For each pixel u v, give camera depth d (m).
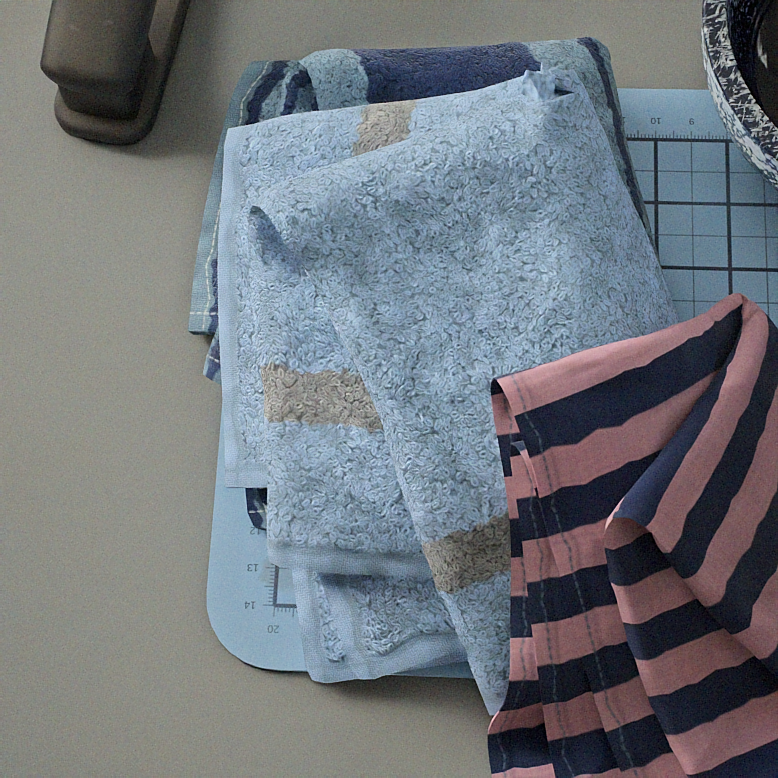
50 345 0.624
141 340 0.624
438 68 0.604
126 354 0.622
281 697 0.577
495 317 0.551
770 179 0.600
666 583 0.546
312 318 0.566
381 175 0.553
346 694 0.576
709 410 0.545
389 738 0.571
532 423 0.533
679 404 0.549
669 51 0.660
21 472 0.608
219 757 0.570
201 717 0.575
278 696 0.577
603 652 0.552
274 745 0.571
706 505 0.543
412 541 0.557
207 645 0.584
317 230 0.549
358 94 0.600
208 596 0.587
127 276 0.633
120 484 0.605
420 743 0.570
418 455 0.543
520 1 0.670
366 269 0.552
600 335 0.547
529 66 0.607
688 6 0.666
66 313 0.629
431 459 0.543
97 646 0.585
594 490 0.540
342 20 0.669
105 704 0.578
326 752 0.570
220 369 0.596
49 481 0.606
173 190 0.645
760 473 0.560
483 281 0.552
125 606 0.589
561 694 0.555
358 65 0.602
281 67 0.637
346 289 0.551
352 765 0.568
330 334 0.564
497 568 0.549
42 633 0.587
